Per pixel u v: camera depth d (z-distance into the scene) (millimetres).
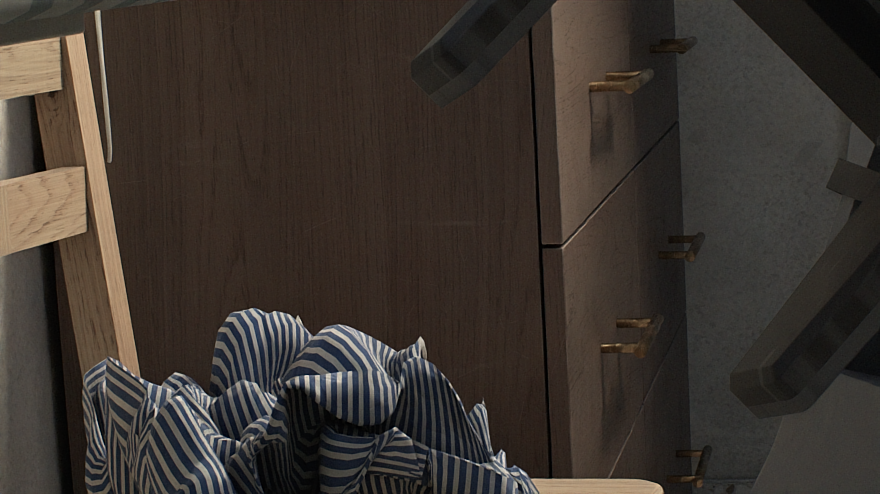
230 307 1886
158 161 1880
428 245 1844
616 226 2194
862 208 388
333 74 1839
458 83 354
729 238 3126
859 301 360
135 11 1864
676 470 2768
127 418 1437
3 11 585
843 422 775
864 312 361
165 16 1860
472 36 350
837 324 360
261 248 1873
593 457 1982
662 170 2676
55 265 1912
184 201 1881
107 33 1872
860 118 406
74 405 1928
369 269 1857
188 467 1333
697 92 3104
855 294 360
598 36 2093
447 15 1813
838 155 3078
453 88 357
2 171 1838
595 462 1995
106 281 1711
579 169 1935
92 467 1510
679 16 3093
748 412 3157
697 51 3096
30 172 1900
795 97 3078
